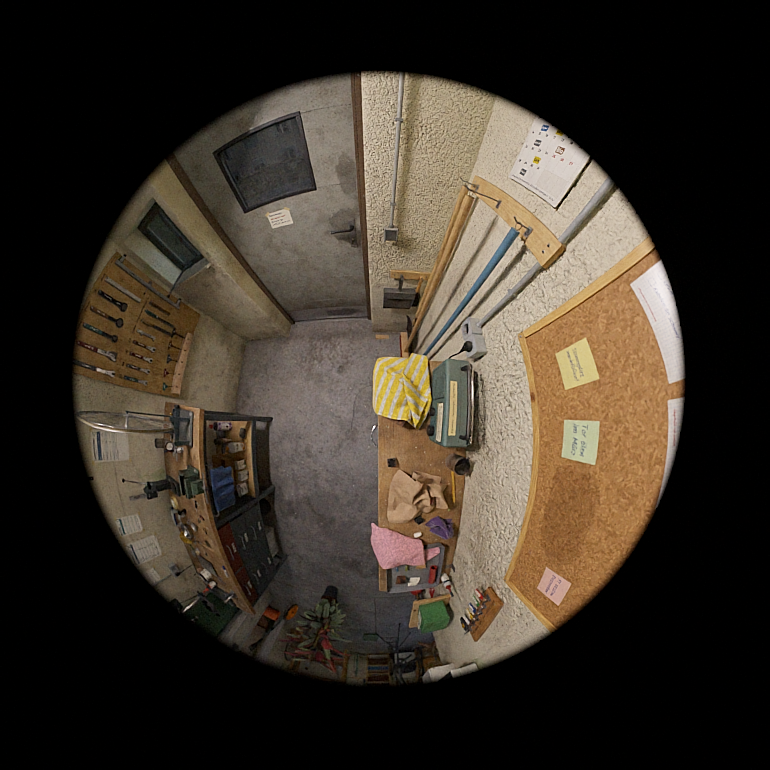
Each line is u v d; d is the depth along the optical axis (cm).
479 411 51.0
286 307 141.0
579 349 14.5
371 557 110.8
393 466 54.9
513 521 24.1
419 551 42.5
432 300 96.4
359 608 81.9
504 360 38.3
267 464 133.4
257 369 156.8
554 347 20.3
